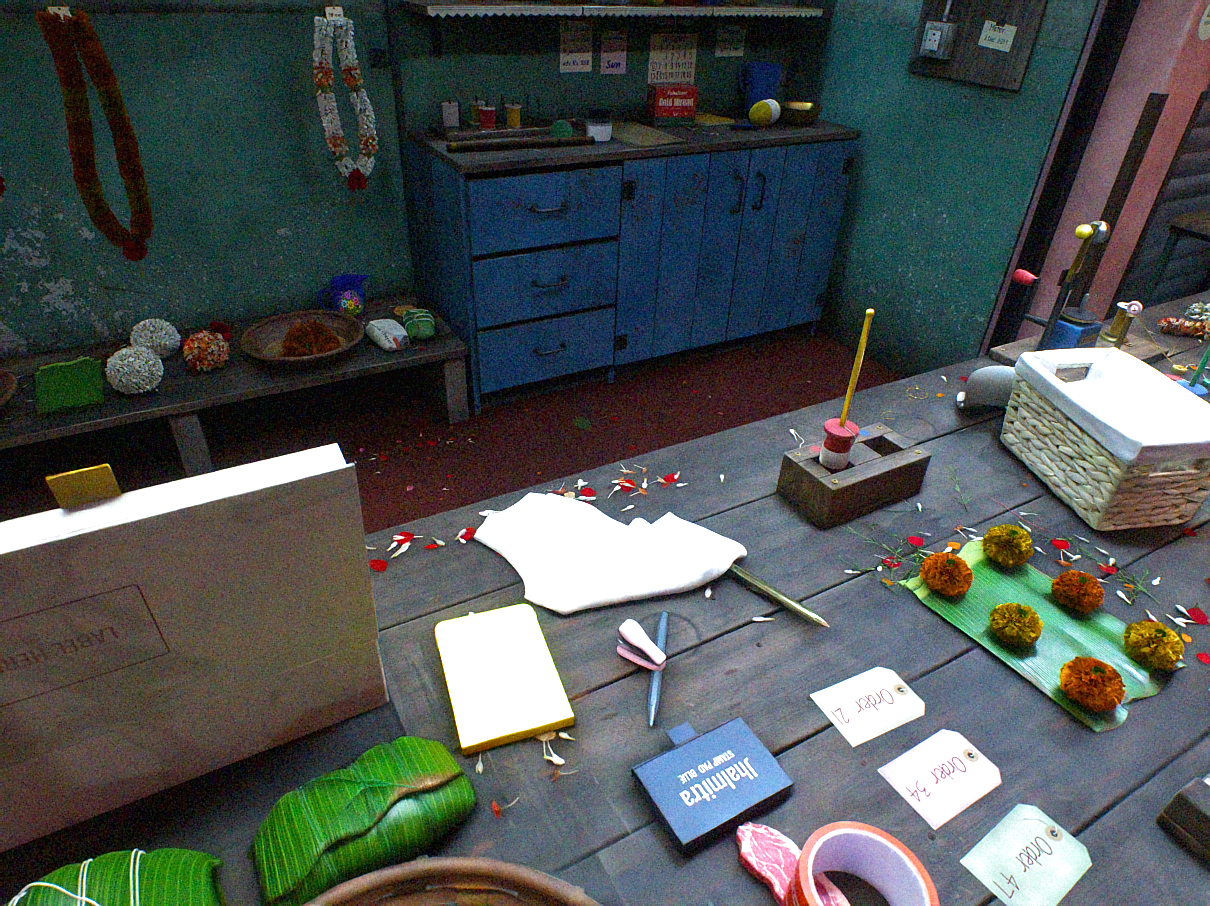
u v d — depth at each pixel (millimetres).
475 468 2258
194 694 578
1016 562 862
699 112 2776
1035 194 2253
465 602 806
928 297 2671
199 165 2157
